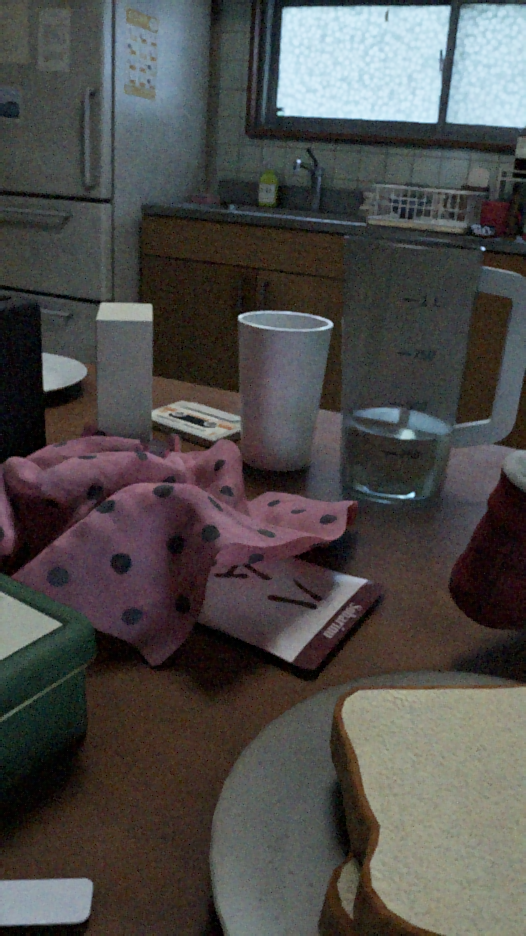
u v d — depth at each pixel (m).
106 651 0.402
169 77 2.611
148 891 0.269
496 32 2.472
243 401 0.646
